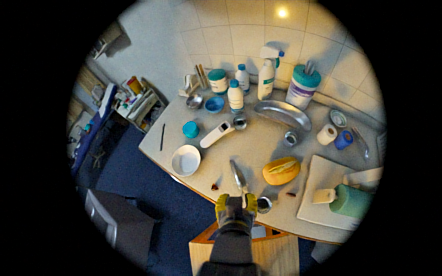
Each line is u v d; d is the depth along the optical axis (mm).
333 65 296
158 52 661
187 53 596
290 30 285
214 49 503
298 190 314
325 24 198
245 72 445
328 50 265
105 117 1304
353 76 268
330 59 286
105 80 1930
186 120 529
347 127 373
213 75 482
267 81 421
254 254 319
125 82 1144
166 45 582
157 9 350
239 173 378
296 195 308
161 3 317
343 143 308
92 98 1619
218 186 367
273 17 272
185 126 464
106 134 2047
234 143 434
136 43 626
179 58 655
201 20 376
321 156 348
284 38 323
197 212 1083
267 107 481
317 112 438
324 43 254
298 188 317
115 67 1162
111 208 585
